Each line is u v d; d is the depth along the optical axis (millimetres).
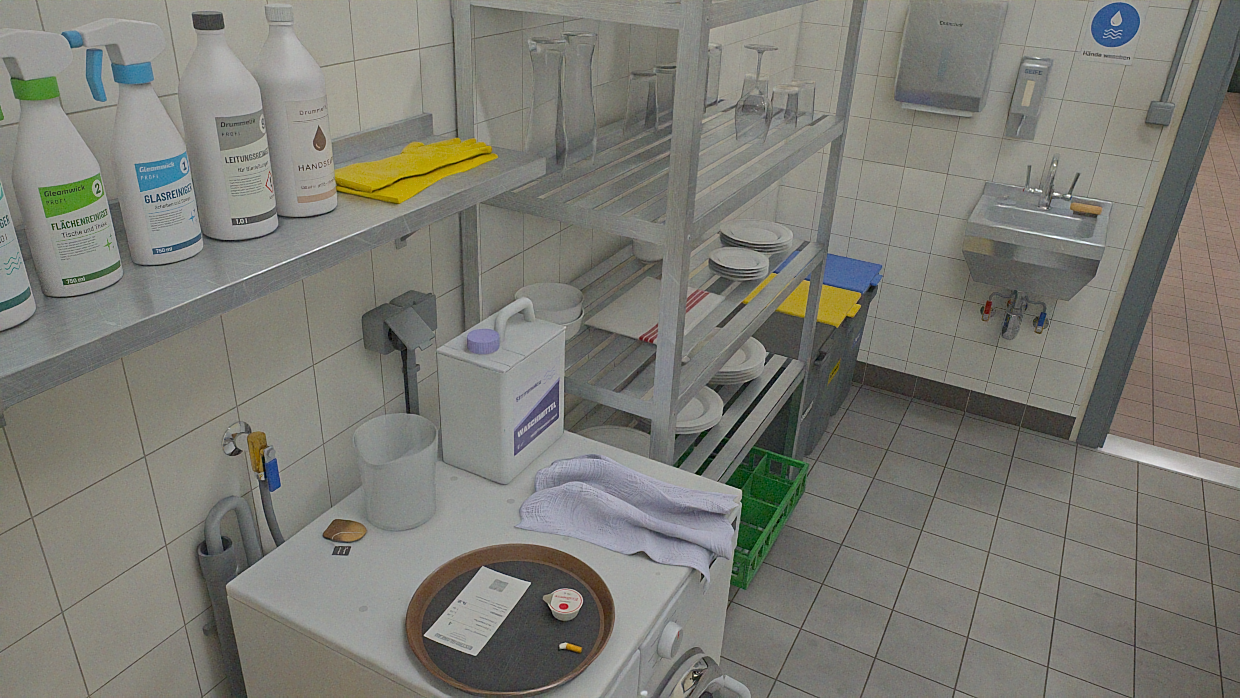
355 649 1161
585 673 1141
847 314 2917
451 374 1443
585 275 2127
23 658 1097
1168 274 4856
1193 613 2507
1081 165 2927
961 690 2225
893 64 3082
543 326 1531
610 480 1461
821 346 2697
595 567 1320
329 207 1141
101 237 894
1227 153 7402
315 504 1507
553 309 1839
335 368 1466
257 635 1264
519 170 1369
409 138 1468
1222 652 2379
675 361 1557
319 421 1464
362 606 1229
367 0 1327
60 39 827
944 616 2453
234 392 1289
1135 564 2684
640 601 1261
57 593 1116
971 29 2811
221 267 973
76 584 1137
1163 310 4413
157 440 1191
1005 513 2881
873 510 2865
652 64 2216
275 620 1227
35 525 1067
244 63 1165
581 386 1676
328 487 1525
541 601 1245
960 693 2216
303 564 1298
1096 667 2312
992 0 2833
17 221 961
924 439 3257
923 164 3163
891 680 2244
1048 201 2955
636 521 1379
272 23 1042
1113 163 2881
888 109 3147
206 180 1009
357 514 1405
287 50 1049
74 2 956
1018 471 3099
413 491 1464
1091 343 3126
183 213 970
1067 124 2900
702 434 2759
